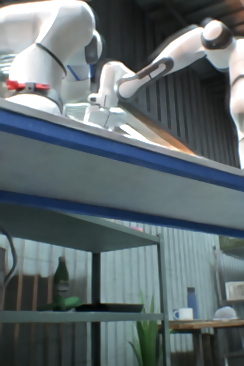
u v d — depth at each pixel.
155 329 1.911
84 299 1.965
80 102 3.294
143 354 1.875
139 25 3.432
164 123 3.406
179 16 3.520
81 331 1.893
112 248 1.878
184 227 1.156
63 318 1.156
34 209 1.202
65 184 0.842
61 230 1.485
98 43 1.155
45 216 1.284
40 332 1.676
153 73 1.458
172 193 0.919
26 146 0.657
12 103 0.548
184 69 4.206
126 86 1.470
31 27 0.818
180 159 0.724
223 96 4.912
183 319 2.214
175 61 1.460
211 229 1.222
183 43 1.449
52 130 0.574
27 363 1.577
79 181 0.826
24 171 0.765
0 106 0.536
